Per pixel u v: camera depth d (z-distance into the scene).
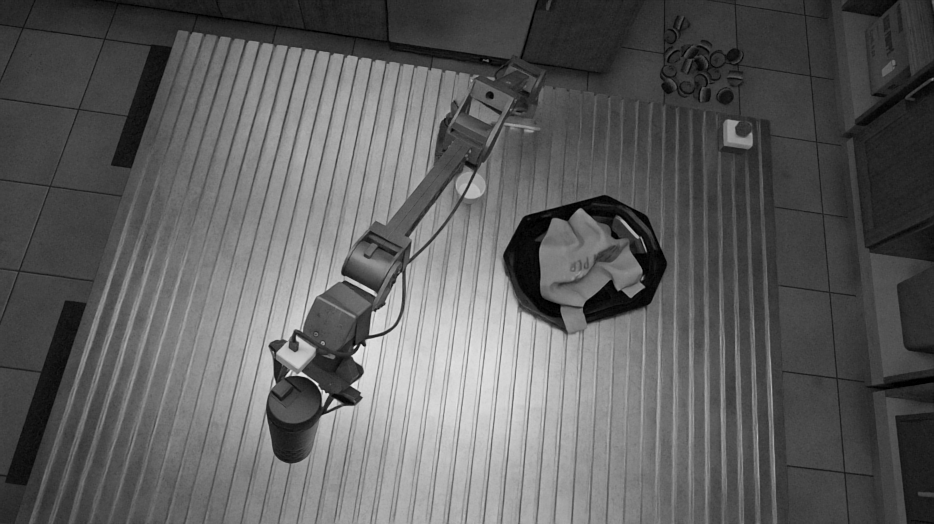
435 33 2.368
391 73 1.633
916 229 2.092
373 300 0.879
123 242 1.442
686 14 2.735
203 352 1.364
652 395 1.410
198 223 1.458
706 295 1.507
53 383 2.029
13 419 1.986
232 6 2.355
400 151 1.574
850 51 2.614
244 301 1.407
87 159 2.295
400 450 1.341
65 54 2.430
